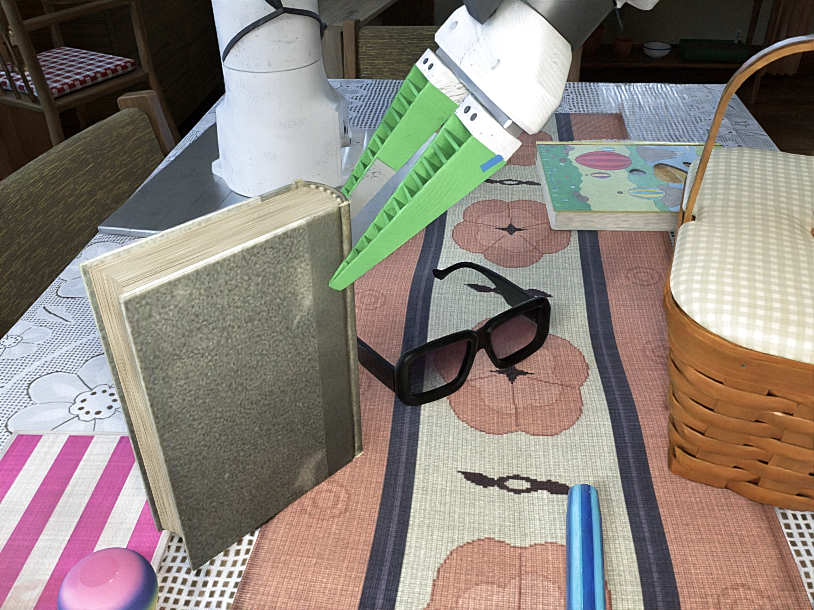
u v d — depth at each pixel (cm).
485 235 78.2
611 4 37.6
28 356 62.8
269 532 47.1
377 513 48.2
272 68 76.9
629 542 46.0
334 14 194.9
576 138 99.6
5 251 84.7
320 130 82.4
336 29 185.7
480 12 37.2
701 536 46.3
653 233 77.9
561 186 82.0
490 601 42.8
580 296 68.5
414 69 44.9
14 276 85.5
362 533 46.9
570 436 53.7
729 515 47.6
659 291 68.9
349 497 49.3
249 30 73.9
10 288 84.6
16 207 87.6
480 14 37.3
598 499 46.8
